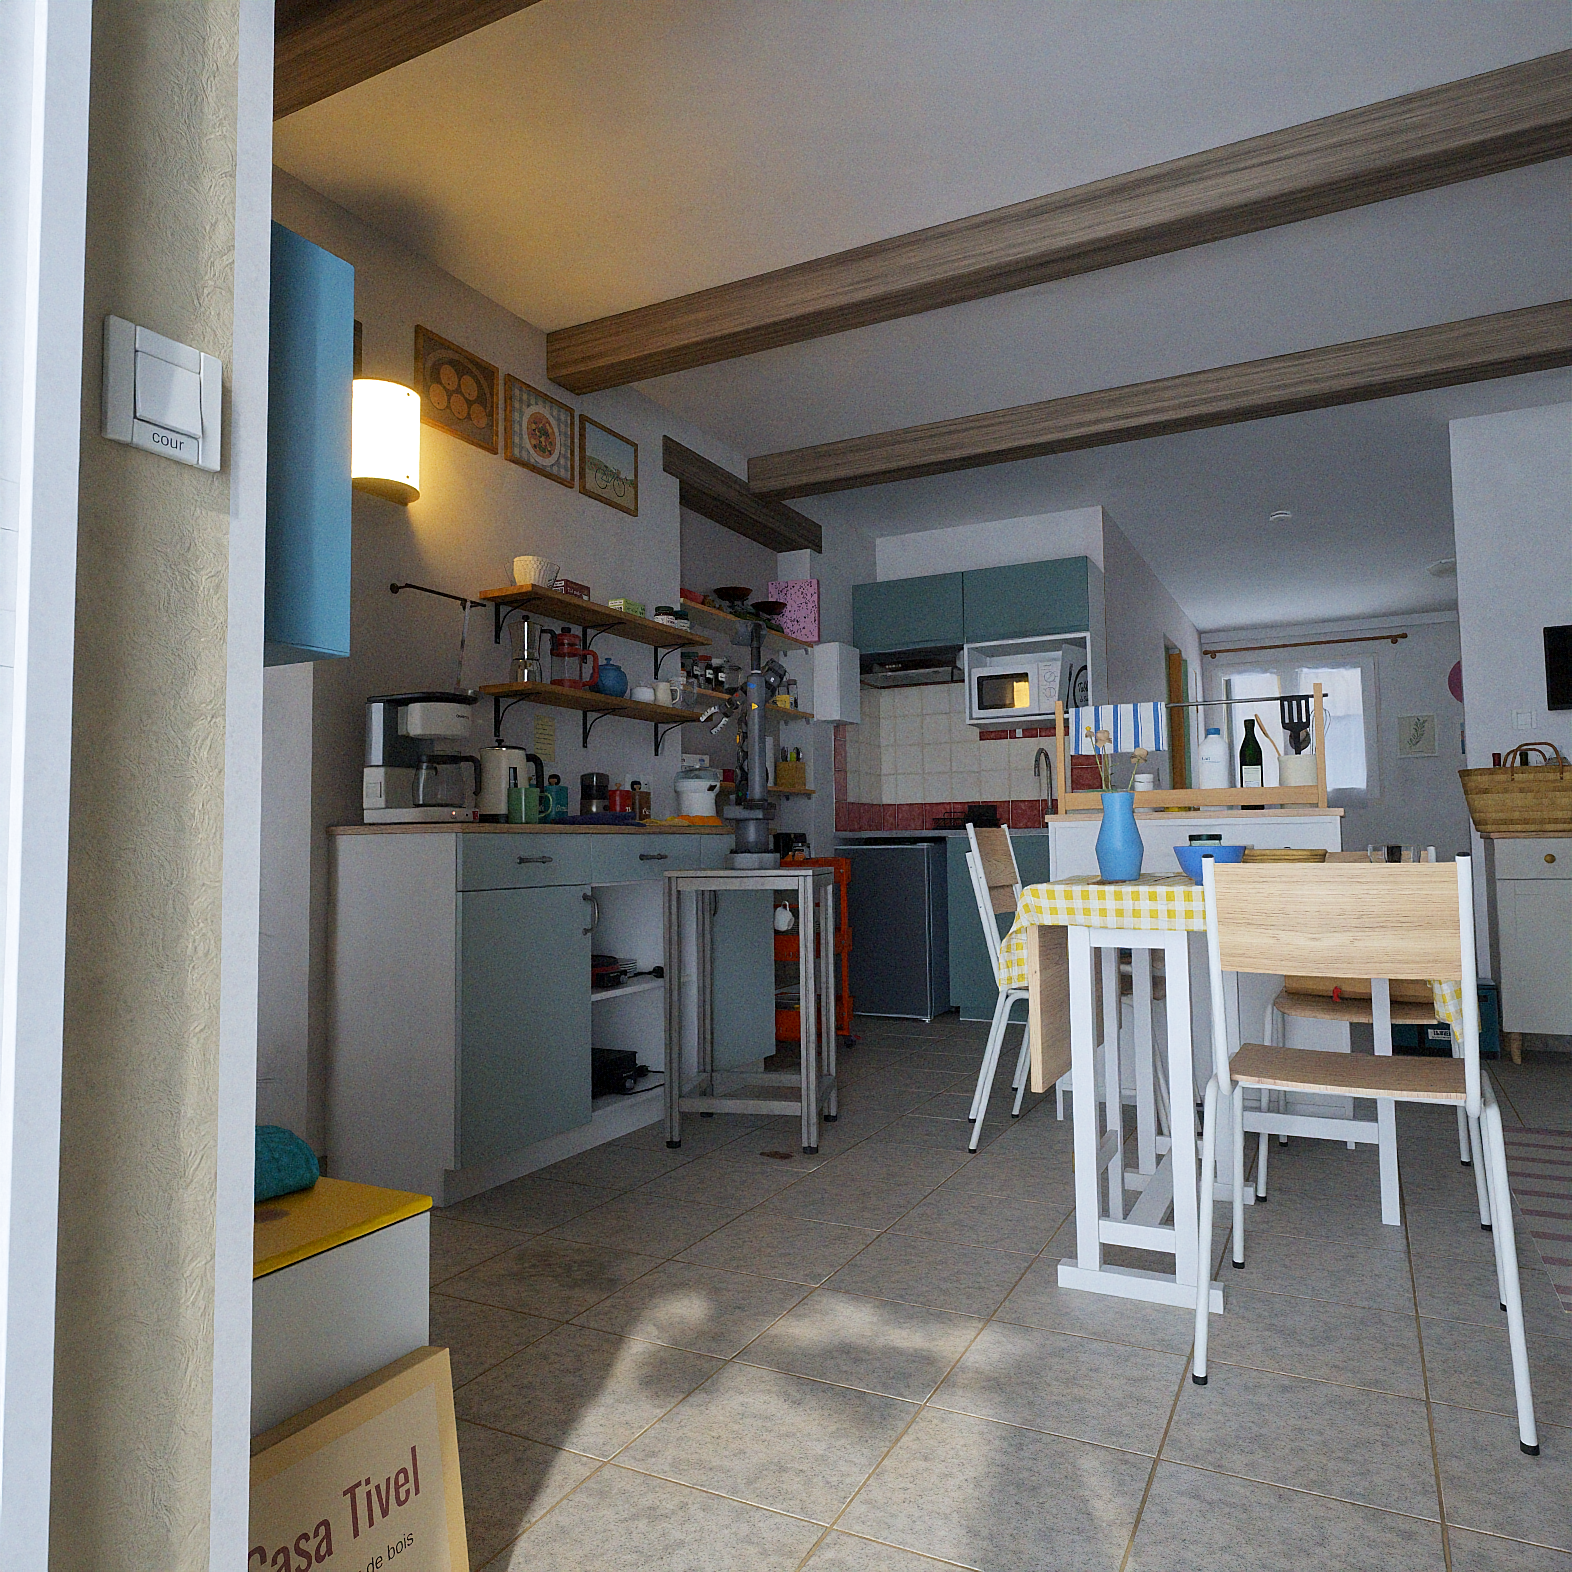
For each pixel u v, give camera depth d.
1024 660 5.846
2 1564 0.612
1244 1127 2.559
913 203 3.003
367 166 2.809
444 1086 2.636
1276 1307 1.999
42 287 0.660
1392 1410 1.635
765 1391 1.717
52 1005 0.648
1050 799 5.636
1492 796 4.212
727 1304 2.044
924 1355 1.830
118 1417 0.716
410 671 3.131
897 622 5.767
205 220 0.807
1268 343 3.879
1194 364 4.043
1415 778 8.594
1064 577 5.382
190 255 0.795
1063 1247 2.309
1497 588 4.510
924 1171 2.857
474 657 3.363
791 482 4.844
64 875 0.657
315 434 0.919
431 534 3.225
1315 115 2.659
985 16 2.327
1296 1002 2.664
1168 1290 2.015
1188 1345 1.854
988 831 3.324
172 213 0.784
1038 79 2.521
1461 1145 2.842
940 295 3.184
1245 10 2.320
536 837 2.891
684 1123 3.386
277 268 0.892
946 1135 3.207
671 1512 1.407
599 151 2.761
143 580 0.754
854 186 2.922
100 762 0.723
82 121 0.685
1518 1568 1.279
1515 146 2.531
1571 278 3.454
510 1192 2.728
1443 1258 2.221
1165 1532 1.354
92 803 0.717
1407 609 8.439
